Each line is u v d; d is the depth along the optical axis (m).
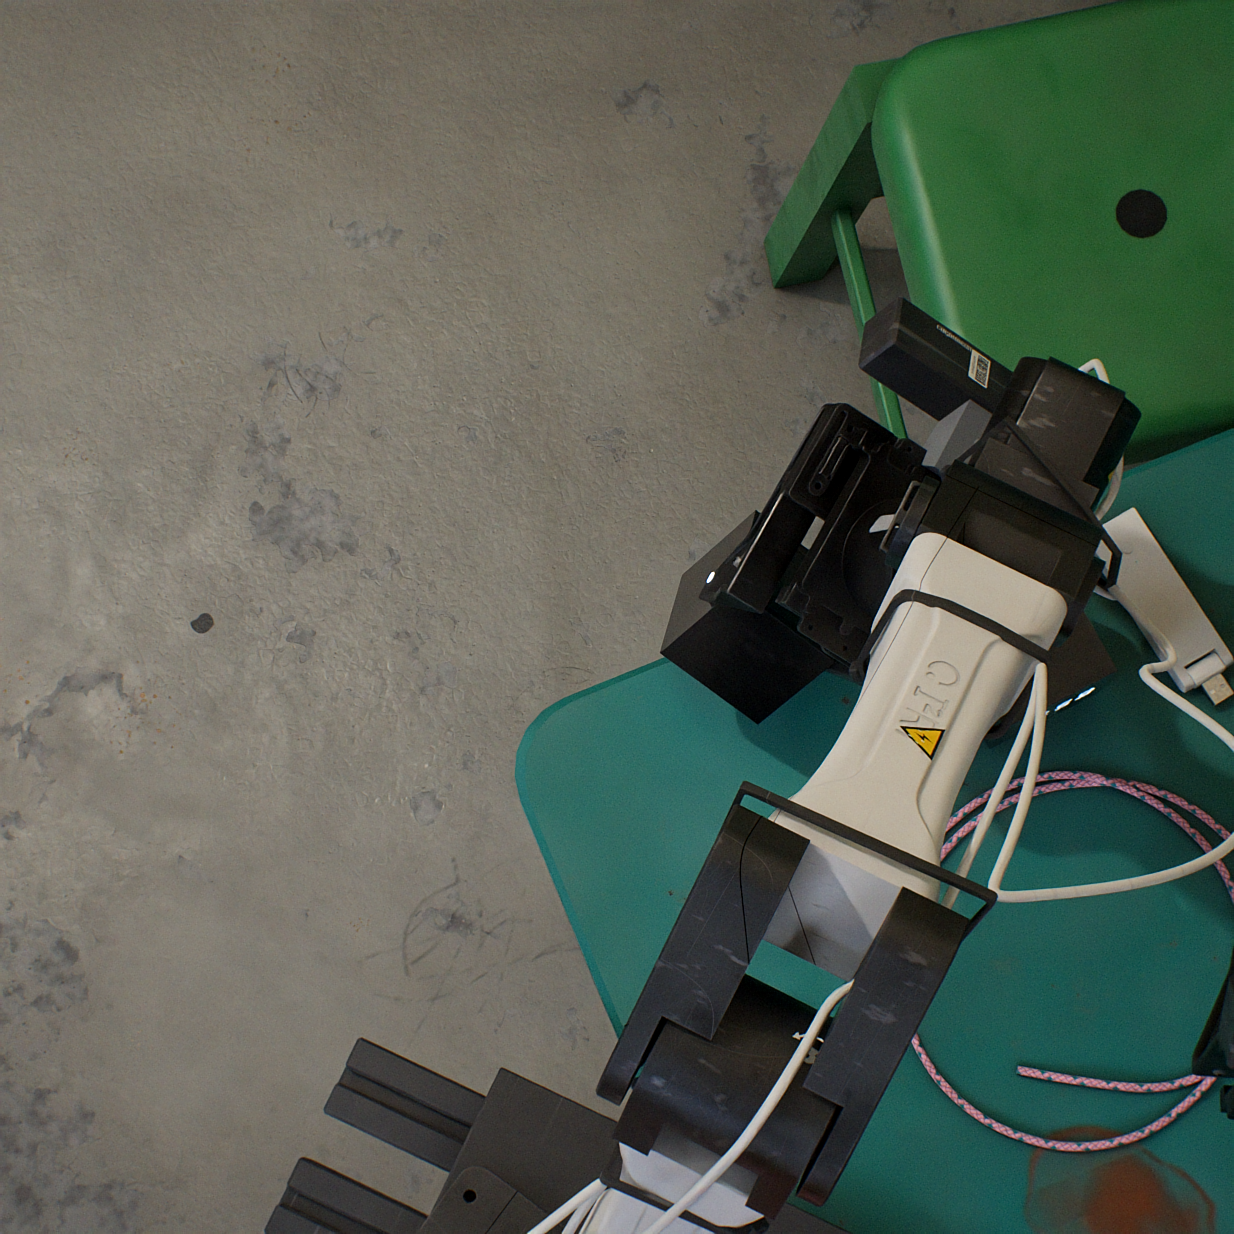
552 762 1.500
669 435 2.279
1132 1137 1.457
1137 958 1.480
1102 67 1.860
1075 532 1.178
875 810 1.048
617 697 1.506
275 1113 2.176
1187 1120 1.464
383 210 2.315
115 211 2.315
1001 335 1.825
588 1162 1.413
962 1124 1.463
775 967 1.479
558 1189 1.411
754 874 1.015
